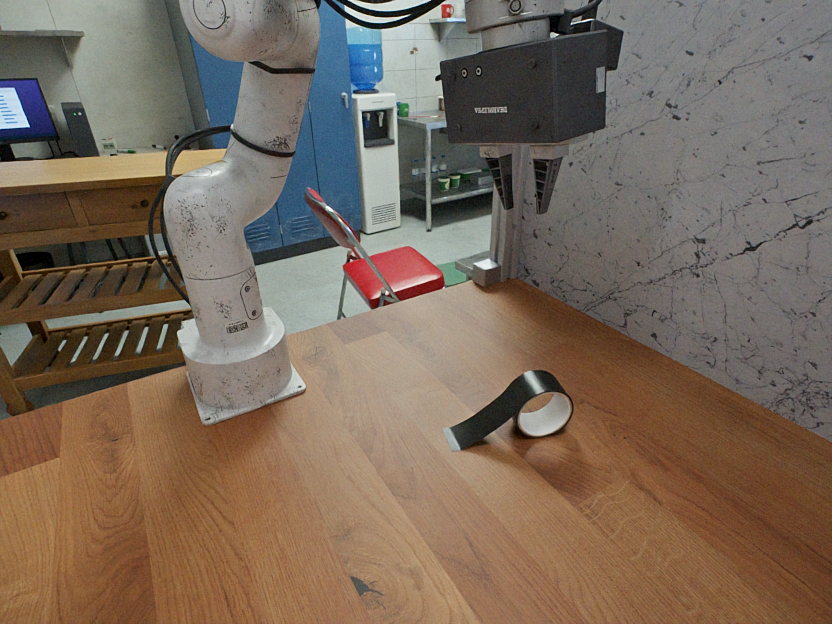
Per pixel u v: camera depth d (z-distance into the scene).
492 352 0.714
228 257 0.539
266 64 0.535
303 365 0.694
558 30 0.395
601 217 0.731
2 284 1.959
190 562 0.434
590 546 0.440
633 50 0.623
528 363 0.688
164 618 0.393
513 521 0.463
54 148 2.764
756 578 0.414
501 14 0.367
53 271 2.085
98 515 0.480
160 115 2.976
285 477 0.515
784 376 0.571
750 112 0.530
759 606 0.394
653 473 0.512
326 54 2.939
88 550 0.448
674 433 0.563
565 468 0.519
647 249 0.679
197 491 0.502
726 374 0.630
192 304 0.569
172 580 0.420
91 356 2.026
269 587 0.413
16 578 0.427
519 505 0.479
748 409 0.597
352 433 0.571
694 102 0.576
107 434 0.579
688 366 0.673
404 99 3.822
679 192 0.619
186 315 2.343
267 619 0.390
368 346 0.734
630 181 0.674
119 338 2.145
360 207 3.471
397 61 3.671
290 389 0.637
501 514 0.470
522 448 0.545
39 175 1.704
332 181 3.275
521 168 0.830
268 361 0.599
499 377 0.660
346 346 0.735
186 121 3.063
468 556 0.433
